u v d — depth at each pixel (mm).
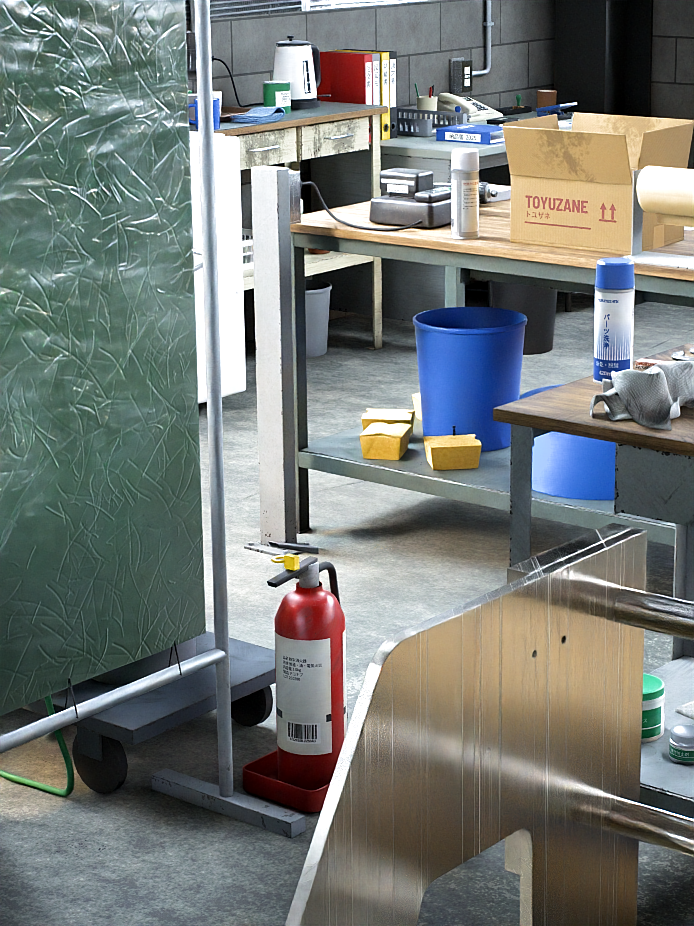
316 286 7776
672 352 3876
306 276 8141
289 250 5269
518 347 5491
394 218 5291
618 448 3375
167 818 3928
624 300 3591
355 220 5403
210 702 4066
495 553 5433
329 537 5582
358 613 5005
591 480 5070
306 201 8070
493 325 5669
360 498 5927
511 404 3512
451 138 7811
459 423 5491
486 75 8833
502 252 4976
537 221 4997
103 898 3623
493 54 8847
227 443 6520
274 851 3789
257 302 5321
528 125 5081
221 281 6818
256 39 7707
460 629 1600
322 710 3959
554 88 9165
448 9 8560
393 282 7856
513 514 3538
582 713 1759
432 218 5234
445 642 1587
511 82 8979
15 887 3667
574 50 9059
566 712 1739
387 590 5163
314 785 3997
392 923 1593
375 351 7752
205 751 4227
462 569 5312
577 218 4929
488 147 7656
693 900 3589
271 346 5324
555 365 7495
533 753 1709
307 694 3947
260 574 5293
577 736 1759
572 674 1737
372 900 1567
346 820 1526
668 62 9210
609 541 1763
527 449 3490
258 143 7104
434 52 8535
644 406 3365
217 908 3583
